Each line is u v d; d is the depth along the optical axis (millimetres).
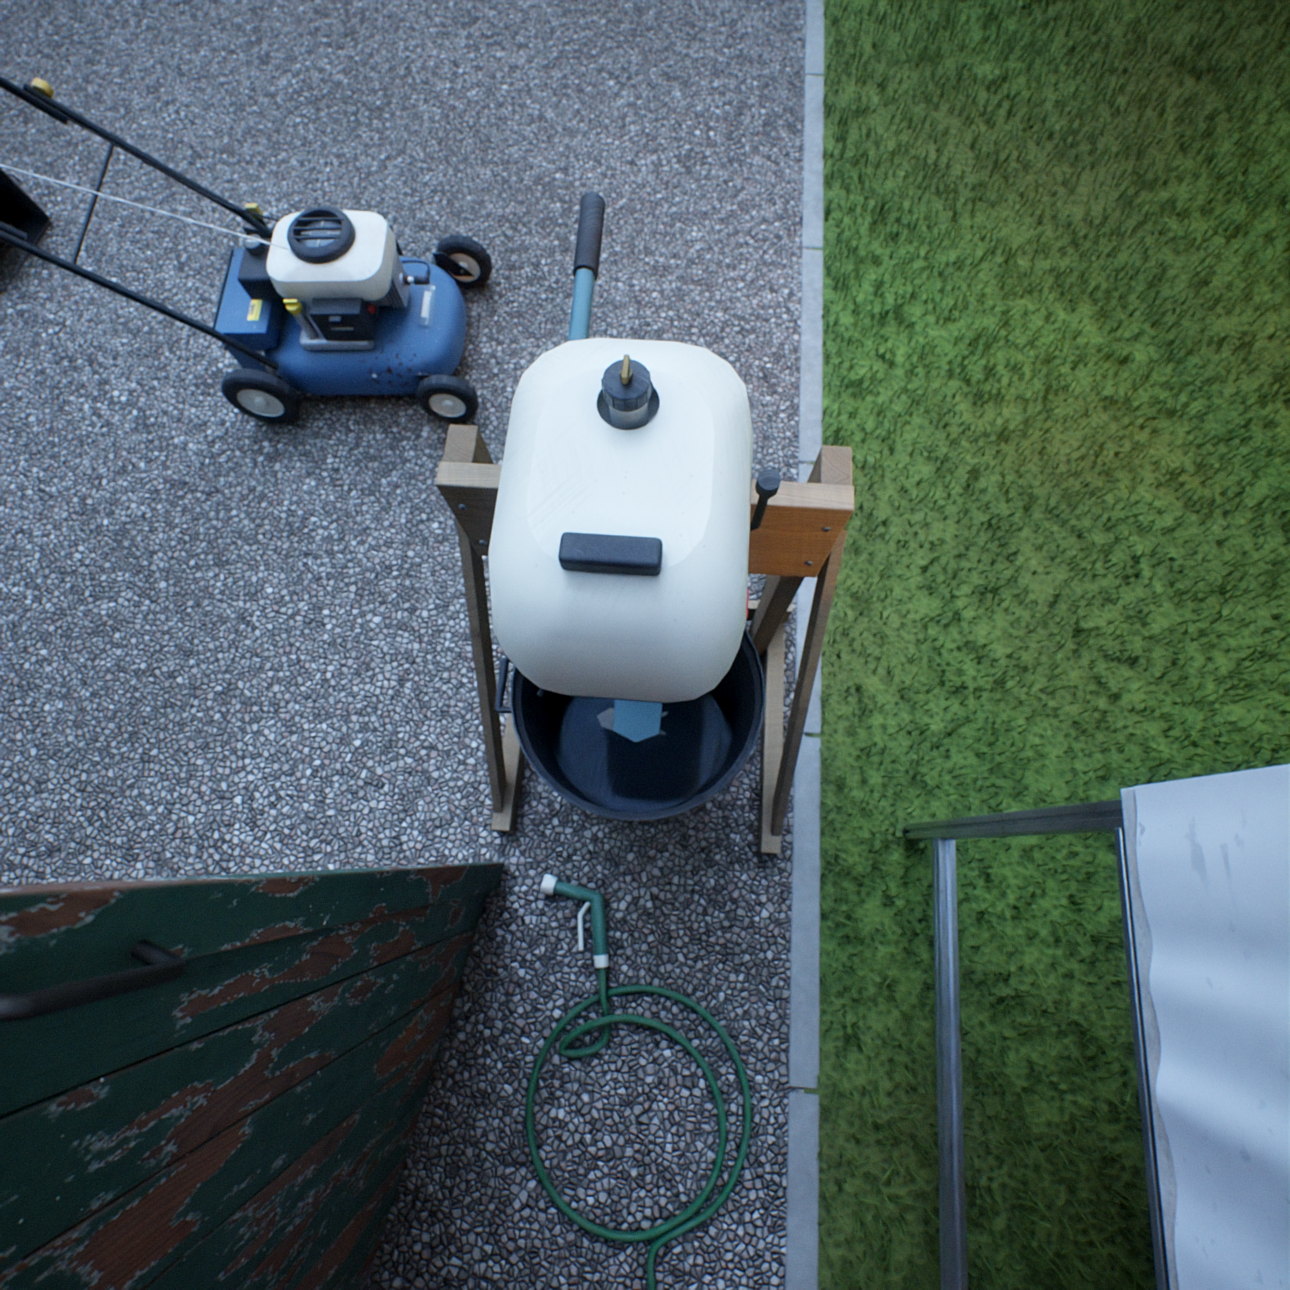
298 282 1694
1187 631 1729
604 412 675
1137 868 803
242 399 1902
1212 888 682
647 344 680
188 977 583
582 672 651
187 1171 651
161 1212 626
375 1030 1068
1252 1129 609
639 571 572
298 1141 884
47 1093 464
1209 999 673
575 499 608
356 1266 1272
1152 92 2302
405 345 1868
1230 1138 629
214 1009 631
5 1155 442
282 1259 925
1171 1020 723
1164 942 748
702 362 666
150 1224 614
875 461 1893
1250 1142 608
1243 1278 608
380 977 1034
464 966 1538
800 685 1341
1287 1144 576
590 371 647
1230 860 663
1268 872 621
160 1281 651
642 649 600
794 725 1376
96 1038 496
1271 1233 591
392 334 1865
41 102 1556
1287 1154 573
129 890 468
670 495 607
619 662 626
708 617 596
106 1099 521
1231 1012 646
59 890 414
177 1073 599
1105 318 2011
